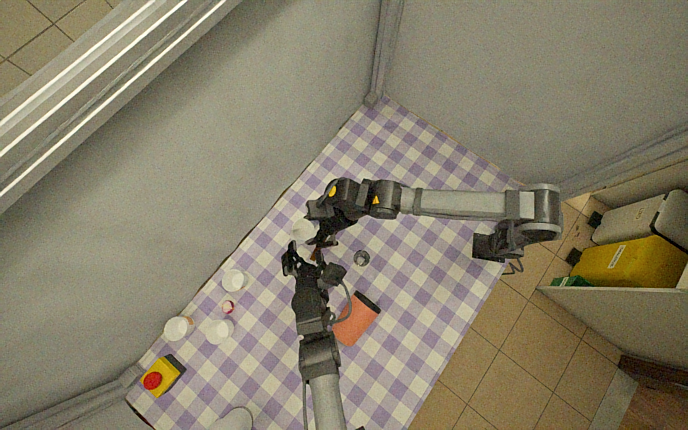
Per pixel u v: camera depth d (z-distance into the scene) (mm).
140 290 591
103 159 351
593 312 1387
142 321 674
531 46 575
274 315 811
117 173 379
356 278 840
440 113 908
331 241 675
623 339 1407
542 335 1540
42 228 342
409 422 746
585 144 672
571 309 1519
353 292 829
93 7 798
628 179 1514
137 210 447
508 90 685
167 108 378
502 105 729
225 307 793
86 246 411
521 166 856
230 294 825
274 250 859
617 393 1470
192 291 801
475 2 578
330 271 586
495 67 662
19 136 234
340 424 445
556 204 466
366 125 972
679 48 440
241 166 613
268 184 782
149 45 271
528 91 655
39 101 249
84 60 257
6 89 758
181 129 418
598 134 632
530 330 1546
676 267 1225
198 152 475
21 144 237
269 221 882
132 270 526
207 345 790
